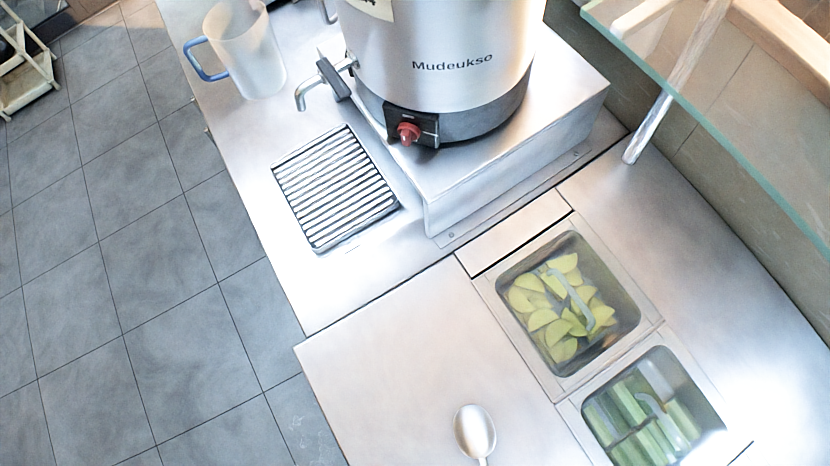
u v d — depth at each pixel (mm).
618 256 584
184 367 1501
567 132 632
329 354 611
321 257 704
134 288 1689
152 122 2081
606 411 528
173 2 1096
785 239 472
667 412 507
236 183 803
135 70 2283
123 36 2443
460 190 590
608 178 640
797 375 442
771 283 506
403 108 552
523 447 500
